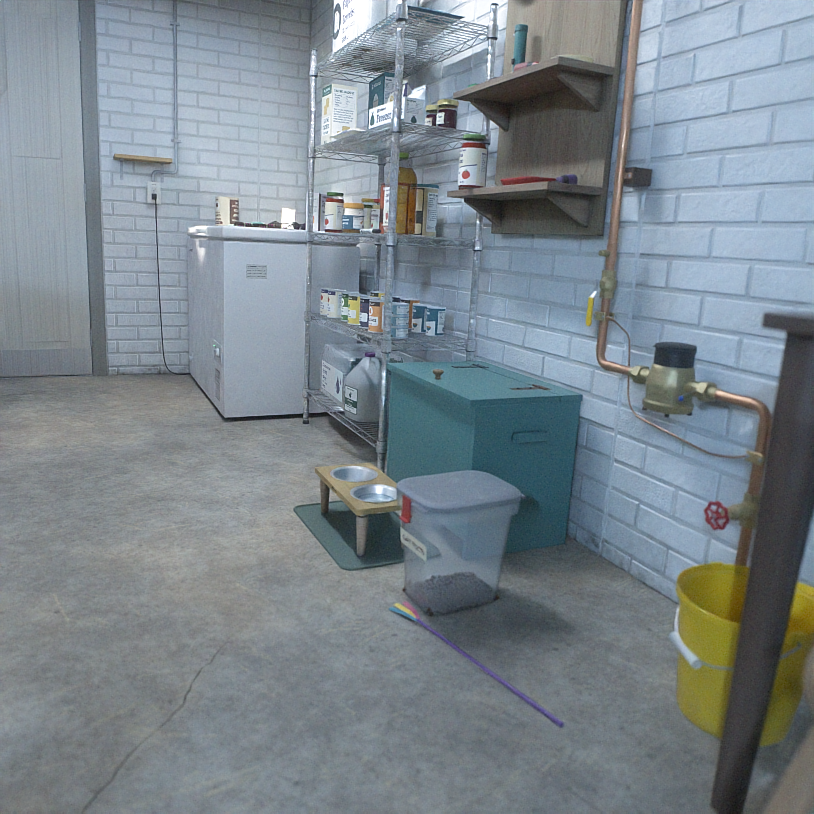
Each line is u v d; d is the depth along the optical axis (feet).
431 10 7.109
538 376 7.042
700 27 4.980
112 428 9.520
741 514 4.438
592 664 4.618
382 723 3.939
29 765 3.457
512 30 6.898
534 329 7.045
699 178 5.071
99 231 12.329
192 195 12.850
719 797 3.383
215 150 12.843
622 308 5.876
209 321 10.933
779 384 2.962
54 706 3.907
